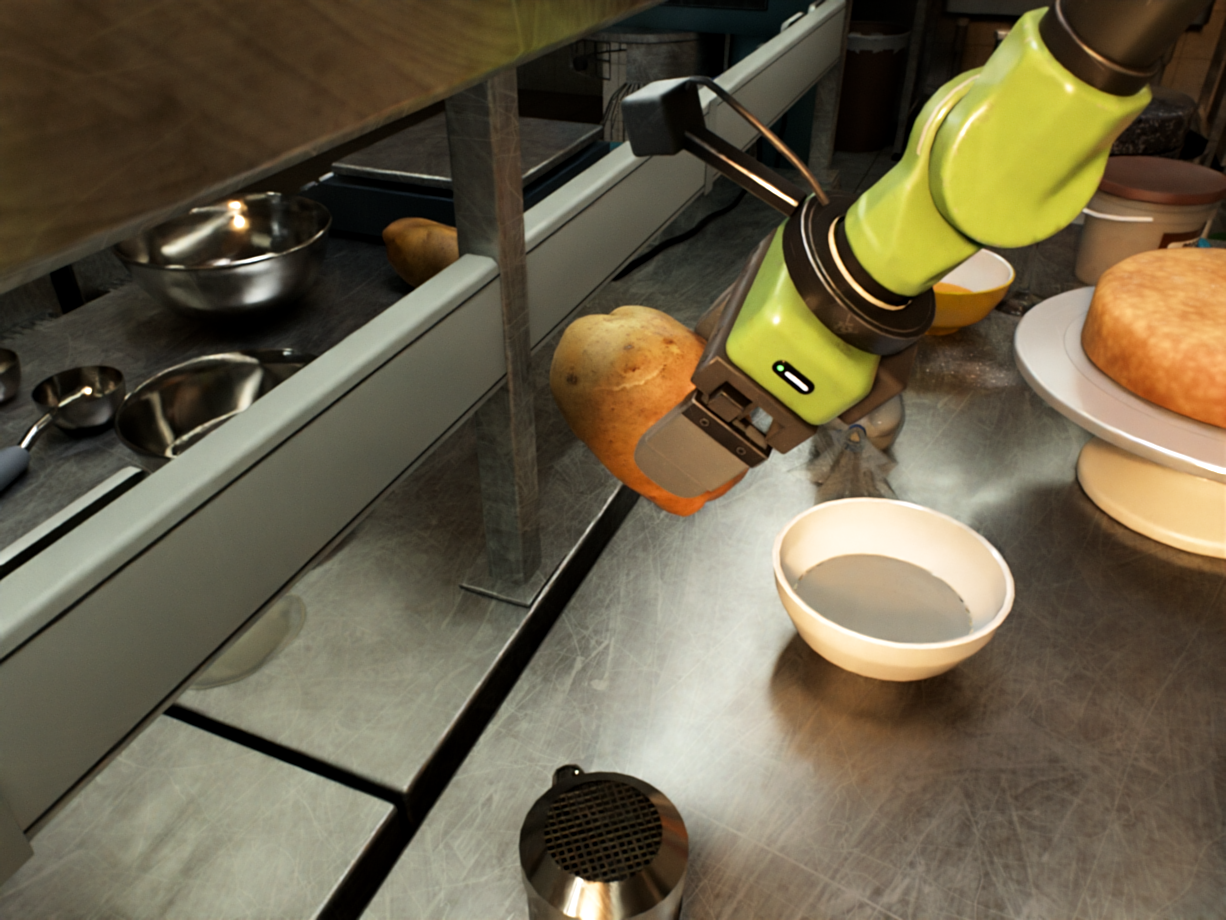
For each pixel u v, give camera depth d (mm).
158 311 1049
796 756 542
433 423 500
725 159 375
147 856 494
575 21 191
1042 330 738
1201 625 626
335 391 415
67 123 94
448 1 149
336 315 1035
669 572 676
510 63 175
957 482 763
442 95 158
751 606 646
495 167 499
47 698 309
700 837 500
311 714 572
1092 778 528
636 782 419
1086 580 664
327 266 1150
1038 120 292
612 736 556
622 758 543
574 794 409
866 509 641
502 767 538
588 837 392
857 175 4323
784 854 491
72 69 93
